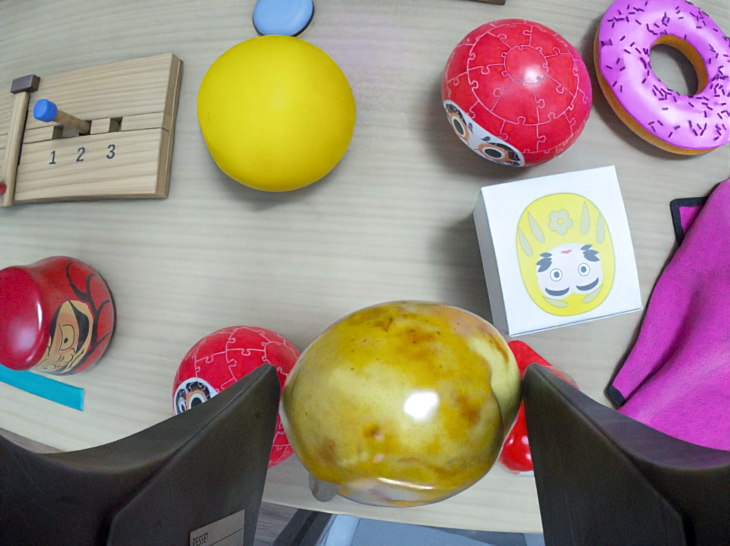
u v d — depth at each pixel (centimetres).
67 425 34.8
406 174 31.9
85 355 30.8
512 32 23.8
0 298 26.8
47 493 5.1
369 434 13.0
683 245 28.5
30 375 35.3
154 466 7.9
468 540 82.9
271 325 32.9
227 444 11.1
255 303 33.0
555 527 11.6
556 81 23.4
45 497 5.1
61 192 32.8
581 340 30.5
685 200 29.4
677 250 28.9
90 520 6.0
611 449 8.7
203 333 33.4
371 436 13.0
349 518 95.6
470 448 13.1
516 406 14.6
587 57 30.6
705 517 5.5
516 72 23.4
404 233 31.9
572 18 30.7
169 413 33.7
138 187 31.9
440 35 31.8
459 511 31.3
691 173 29.6
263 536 113.1
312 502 32.4
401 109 32.0
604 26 27.7
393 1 32.2
